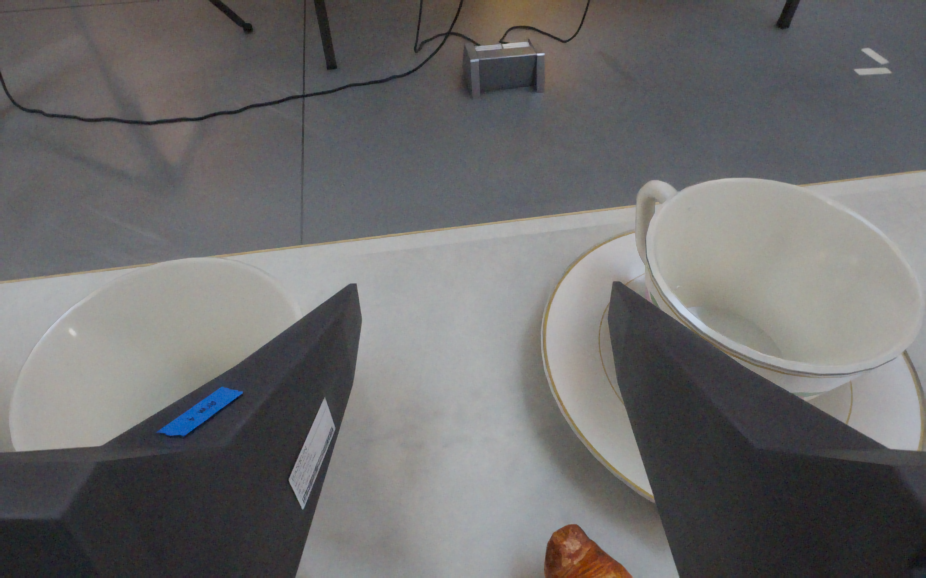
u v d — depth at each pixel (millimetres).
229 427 78
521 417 215
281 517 93
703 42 1884
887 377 207
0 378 226
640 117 1617
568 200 1398
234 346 208
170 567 65
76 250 1298
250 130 1586
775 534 69
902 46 1861
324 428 107
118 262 1274
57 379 169
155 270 184
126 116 1632
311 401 101
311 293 253
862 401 202
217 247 1302
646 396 105
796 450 68
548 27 1954
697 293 229
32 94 1706
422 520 191
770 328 222
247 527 82
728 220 208
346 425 213
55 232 1335
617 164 1485
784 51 1845
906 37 1899
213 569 74
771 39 1895
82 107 1661
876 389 205
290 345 100
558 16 2005
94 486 53
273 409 87
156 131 1585
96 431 178
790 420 77
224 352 210
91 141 1557
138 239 1320
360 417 215
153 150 1531
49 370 167
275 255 268
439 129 1586
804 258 205
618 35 1917
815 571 63
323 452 107
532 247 270
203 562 72
